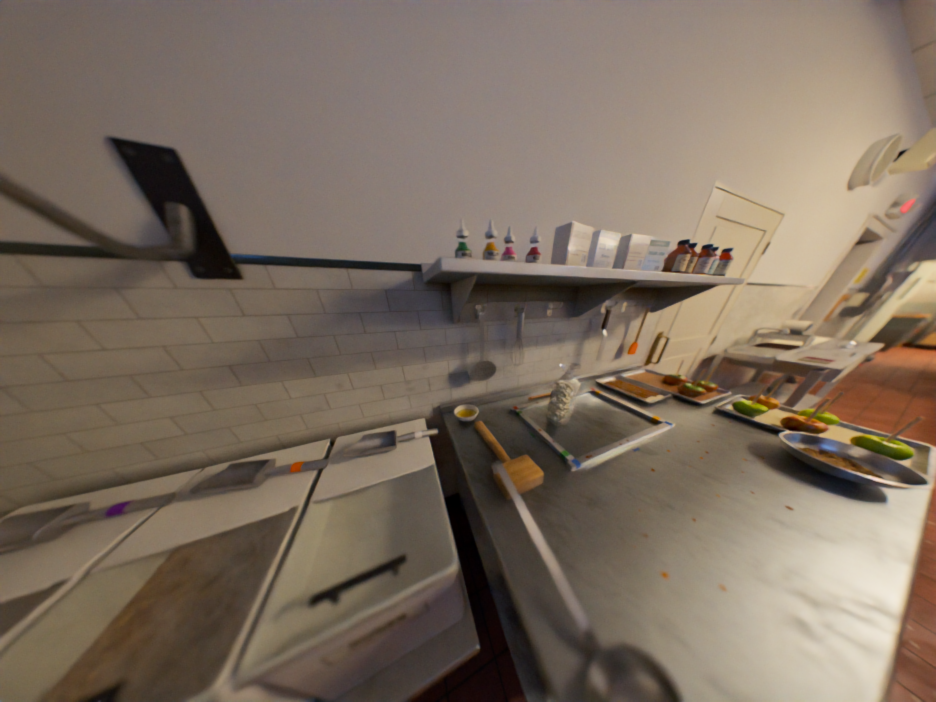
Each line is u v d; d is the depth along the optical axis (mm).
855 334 3464
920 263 2948
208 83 303
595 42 460
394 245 476
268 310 438
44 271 316
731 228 966
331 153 378
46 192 290
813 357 1219
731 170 795
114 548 339
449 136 432
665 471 471
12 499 409
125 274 346
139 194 319
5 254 298
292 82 330
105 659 277
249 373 472
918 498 402
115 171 304
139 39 271
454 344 648
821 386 2331
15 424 369
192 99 303
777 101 738
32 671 247
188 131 313
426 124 411
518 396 843
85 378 378
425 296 551
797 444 529
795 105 780
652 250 583
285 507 393
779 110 760
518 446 556
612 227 692
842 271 2183
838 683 211
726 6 535
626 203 673
